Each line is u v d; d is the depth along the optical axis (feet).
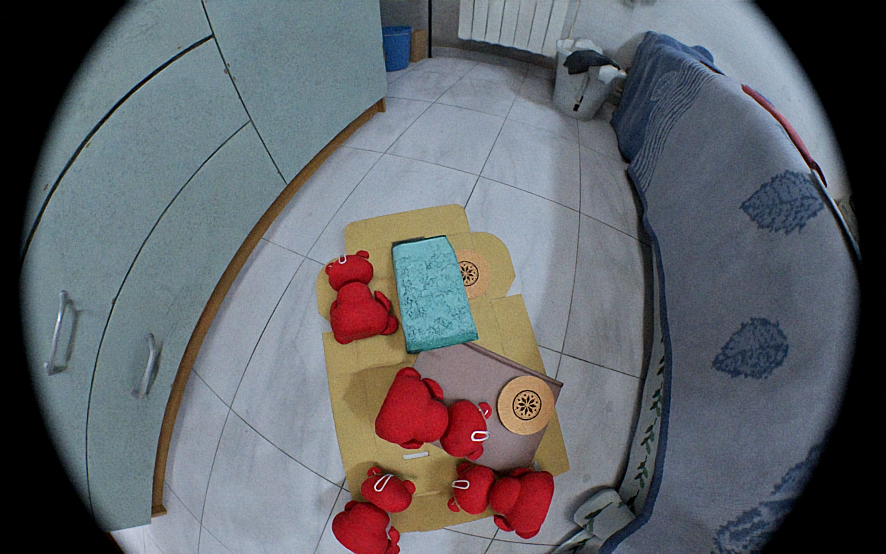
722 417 0.517
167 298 0.926
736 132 0.607
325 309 1.466
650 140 1.728
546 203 2.002
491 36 2.964
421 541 0.940
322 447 1.182
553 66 3.303
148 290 0.776
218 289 1.482
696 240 1.070
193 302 1.143
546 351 1.470
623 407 1.283
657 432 0.949
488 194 2.016
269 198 1.580
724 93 0.609
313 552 0.821
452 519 0.911
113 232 0.480
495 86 3.127
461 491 0.900
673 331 1.123
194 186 0.926
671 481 0.614
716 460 0.433
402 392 0.942
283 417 1.238
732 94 0.540
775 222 0.414
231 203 1.253
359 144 2.327
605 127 2.826
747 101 0.437
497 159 2.234
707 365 0.751
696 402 0.725
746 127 0.505
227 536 0.715
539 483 0.823
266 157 1.383
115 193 0.433
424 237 1.660
